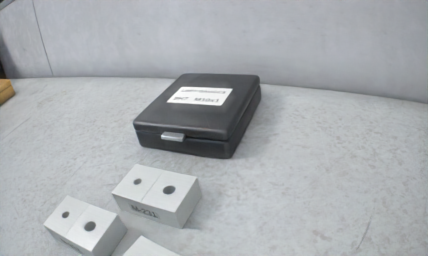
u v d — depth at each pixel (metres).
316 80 0.371
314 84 0.376
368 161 0.239
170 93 0.341
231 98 0.308
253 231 0.201
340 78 0.353
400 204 0.188
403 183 0.205
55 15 0.515
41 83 0.613
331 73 0.355
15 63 0.710
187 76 0.378
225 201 0.232
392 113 0.296
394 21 0.273
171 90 0.348
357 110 0.313
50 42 0.571
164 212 0.206
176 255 0.168
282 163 0.260
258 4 0.346
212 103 0.304
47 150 0.340
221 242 0.197
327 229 0.189
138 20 0.438
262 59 0.390
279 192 0.230
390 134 0.264
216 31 0.395
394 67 0.306
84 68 0.565
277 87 0.389
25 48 0.638
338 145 0.267
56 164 0.309
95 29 0.489
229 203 0.229
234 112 0.282
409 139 0.251
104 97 0.453
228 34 0.390
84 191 0.263
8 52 0.701
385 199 0.197
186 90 0.341
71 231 0.191
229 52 0.406
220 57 0.417
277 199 0.224
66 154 0.325
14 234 0.213
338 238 0.180
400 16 0.265
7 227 0.221
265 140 0.293
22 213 0.239
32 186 0.277
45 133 0.382
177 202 0.209
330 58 0.344
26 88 0.614
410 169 0.216
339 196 0.213
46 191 0.268
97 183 0.271
